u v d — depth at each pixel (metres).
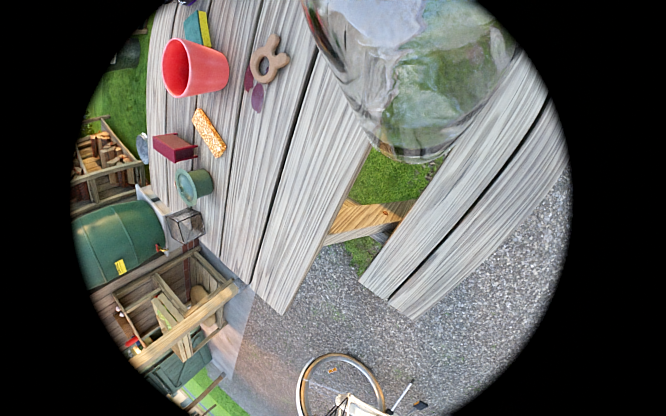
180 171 0.513
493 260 0.951
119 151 2.432
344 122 0.334
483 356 1.121
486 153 0.486
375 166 1.099
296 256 0.494
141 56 1.867
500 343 1.043
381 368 1.599
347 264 1.406
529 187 0.458
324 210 0.410
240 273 0.652
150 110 0.624
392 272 0.731
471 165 0.512
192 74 0.339
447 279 0.639
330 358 1.626
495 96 0.438
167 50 0.355
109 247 1.382
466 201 0.545
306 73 0.338
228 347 3.255
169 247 1.963
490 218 0.526
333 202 0.394
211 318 2.508
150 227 1.668
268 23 0.338
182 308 1.838
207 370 5.034
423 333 1.288
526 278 0.889
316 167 0.387
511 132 0.445
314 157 0.382
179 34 0.453
